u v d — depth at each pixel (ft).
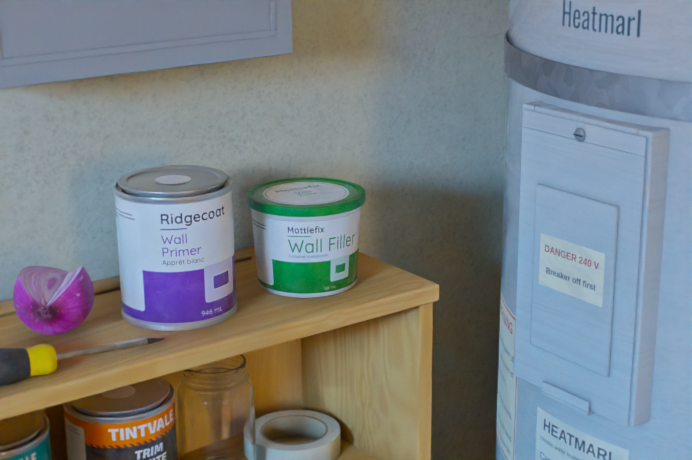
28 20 3.456
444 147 4.902
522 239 3.896
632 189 3.489
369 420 4.401
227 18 3.830
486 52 4.916
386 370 4.260
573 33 3.637
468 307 5.188
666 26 3.386
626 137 3.472
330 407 4.596
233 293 3.796
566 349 3.805
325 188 4.052
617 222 3.550
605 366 3.683
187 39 3.761
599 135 3.554
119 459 3.855
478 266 5.166
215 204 3.636
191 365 3.552
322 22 4.423
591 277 3.661
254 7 3.877
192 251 3.626
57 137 3.929
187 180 3.716
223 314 3.751
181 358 3.527
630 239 3.529
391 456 4.329
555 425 4.004
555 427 4.006
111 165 4.064
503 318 4.354
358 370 4.400
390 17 4.596
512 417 4.286
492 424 5.444
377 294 3.966
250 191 4.006
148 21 3.674
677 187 3.479
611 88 3.537
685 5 3.339
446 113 4.867
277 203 3.886
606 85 3.549
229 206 3.708
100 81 3.972
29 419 3.788
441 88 4.822
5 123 3.817
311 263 3.895
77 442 3.882
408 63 4.697
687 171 3.450
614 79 3.523
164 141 4.159
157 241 3.604
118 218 3.679
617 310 3.620
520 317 3.970
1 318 3.785
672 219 3.511
